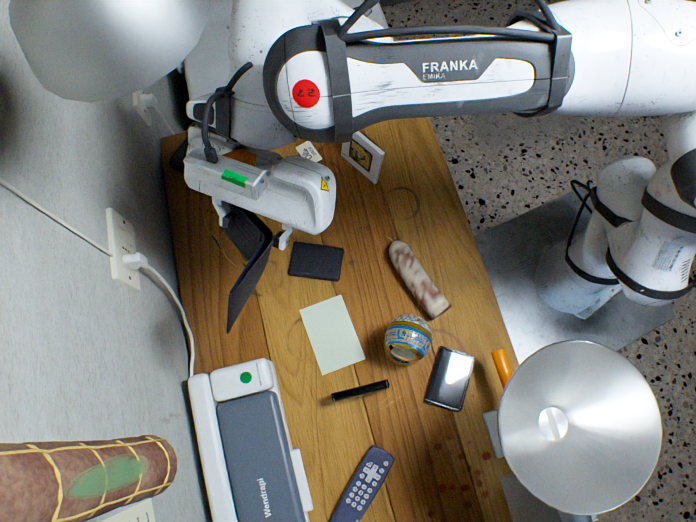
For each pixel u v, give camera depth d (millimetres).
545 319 1046
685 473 1573
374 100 385
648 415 548
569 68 364
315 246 938
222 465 753
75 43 269
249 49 460
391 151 1012
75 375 508
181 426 773
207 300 918
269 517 723
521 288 1070
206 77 1125
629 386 568
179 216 976
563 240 1104
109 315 628
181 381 832
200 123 572
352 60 371
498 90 374
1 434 368
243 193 502
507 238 1109
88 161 676
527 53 358
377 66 373
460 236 948
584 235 852
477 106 383
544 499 514
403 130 1028
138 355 686
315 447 828
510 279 1077
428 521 785
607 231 766
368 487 786
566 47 351
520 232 1113
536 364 585
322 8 451
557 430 619
